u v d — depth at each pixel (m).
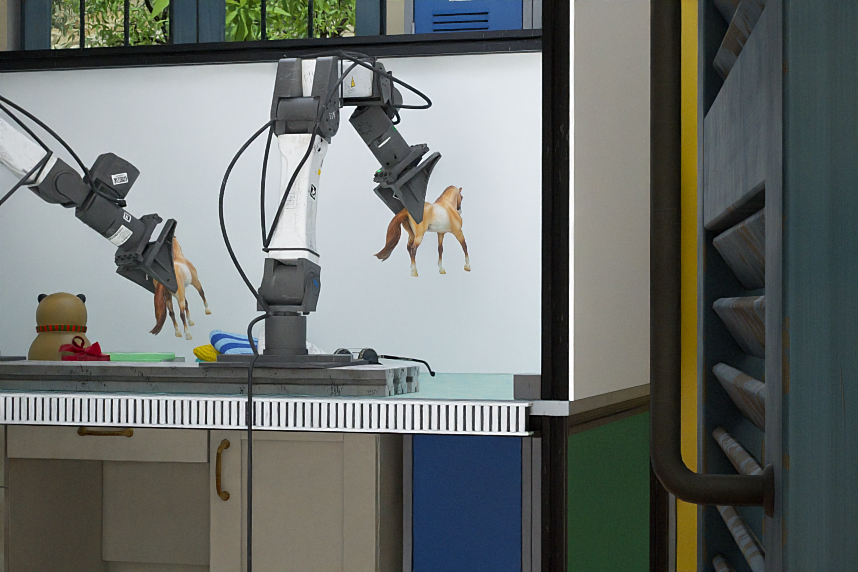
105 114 3.754
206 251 3.687
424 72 3.559
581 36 2.578
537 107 3.494
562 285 2.532
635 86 2.983
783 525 0.557
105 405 2.697
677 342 0.590
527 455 3.835
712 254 1.003
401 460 3.995
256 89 3.660
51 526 4.257
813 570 0.554
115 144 3.747
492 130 3.519
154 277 3.060
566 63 2.534
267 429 2.623
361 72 2.970
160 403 2.672
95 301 3.757
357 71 2.959
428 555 3.890
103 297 3.752
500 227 3.513
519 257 3.502
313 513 3.864
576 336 2.546
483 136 3.524
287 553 3.878
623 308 2.882
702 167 1.008
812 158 0.555
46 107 3.793
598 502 3.795
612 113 2.796
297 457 3.874
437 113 3.551
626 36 2.907
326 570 3.855
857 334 0.554
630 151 2.940
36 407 2.730
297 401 2.610
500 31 3.475
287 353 2.715
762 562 0.721
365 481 3.825
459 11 3.882
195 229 3.695
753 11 0.780
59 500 4.295
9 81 3.818
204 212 3.689
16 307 3.809
